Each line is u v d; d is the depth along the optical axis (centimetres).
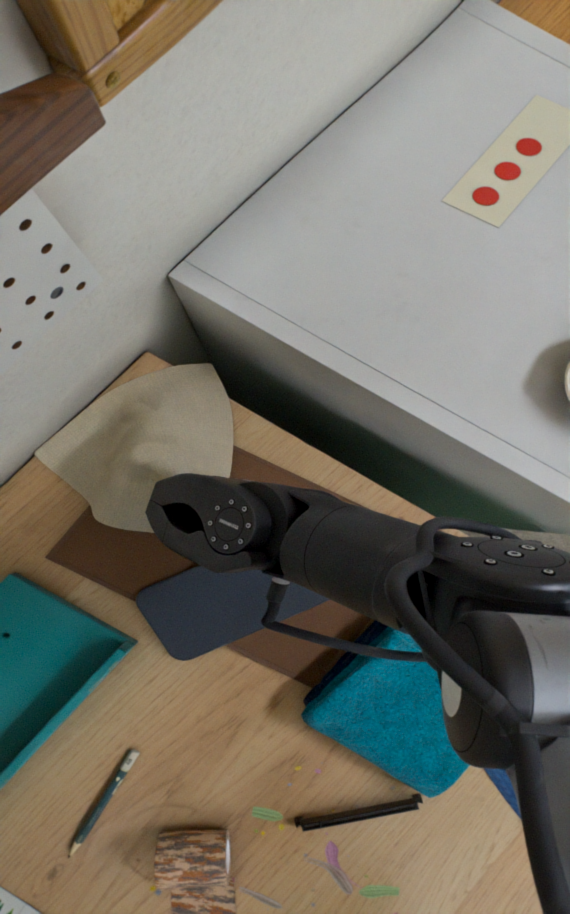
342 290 47.4
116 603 53.4
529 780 17.6
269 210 48.2
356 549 32.4
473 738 20.7
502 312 47.1
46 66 24.2
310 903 50.3
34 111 19.5
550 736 19.7
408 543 31.4
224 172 42.5
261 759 51.7
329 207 48.2
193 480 40.8
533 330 46.9
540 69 49.6
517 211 48.1
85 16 21.5
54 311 34.6
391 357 46.7
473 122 49.0
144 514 52.2
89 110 21.3
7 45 22.4
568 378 44.2
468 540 30.5
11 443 49.9
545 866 16.1
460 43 49.9
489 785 51.4
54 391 48.5
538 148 48.6
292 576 35.8
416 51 49.8
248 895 50.4
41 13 21.1
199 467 49.9
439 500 79.2
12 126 19.3
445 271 47.5
